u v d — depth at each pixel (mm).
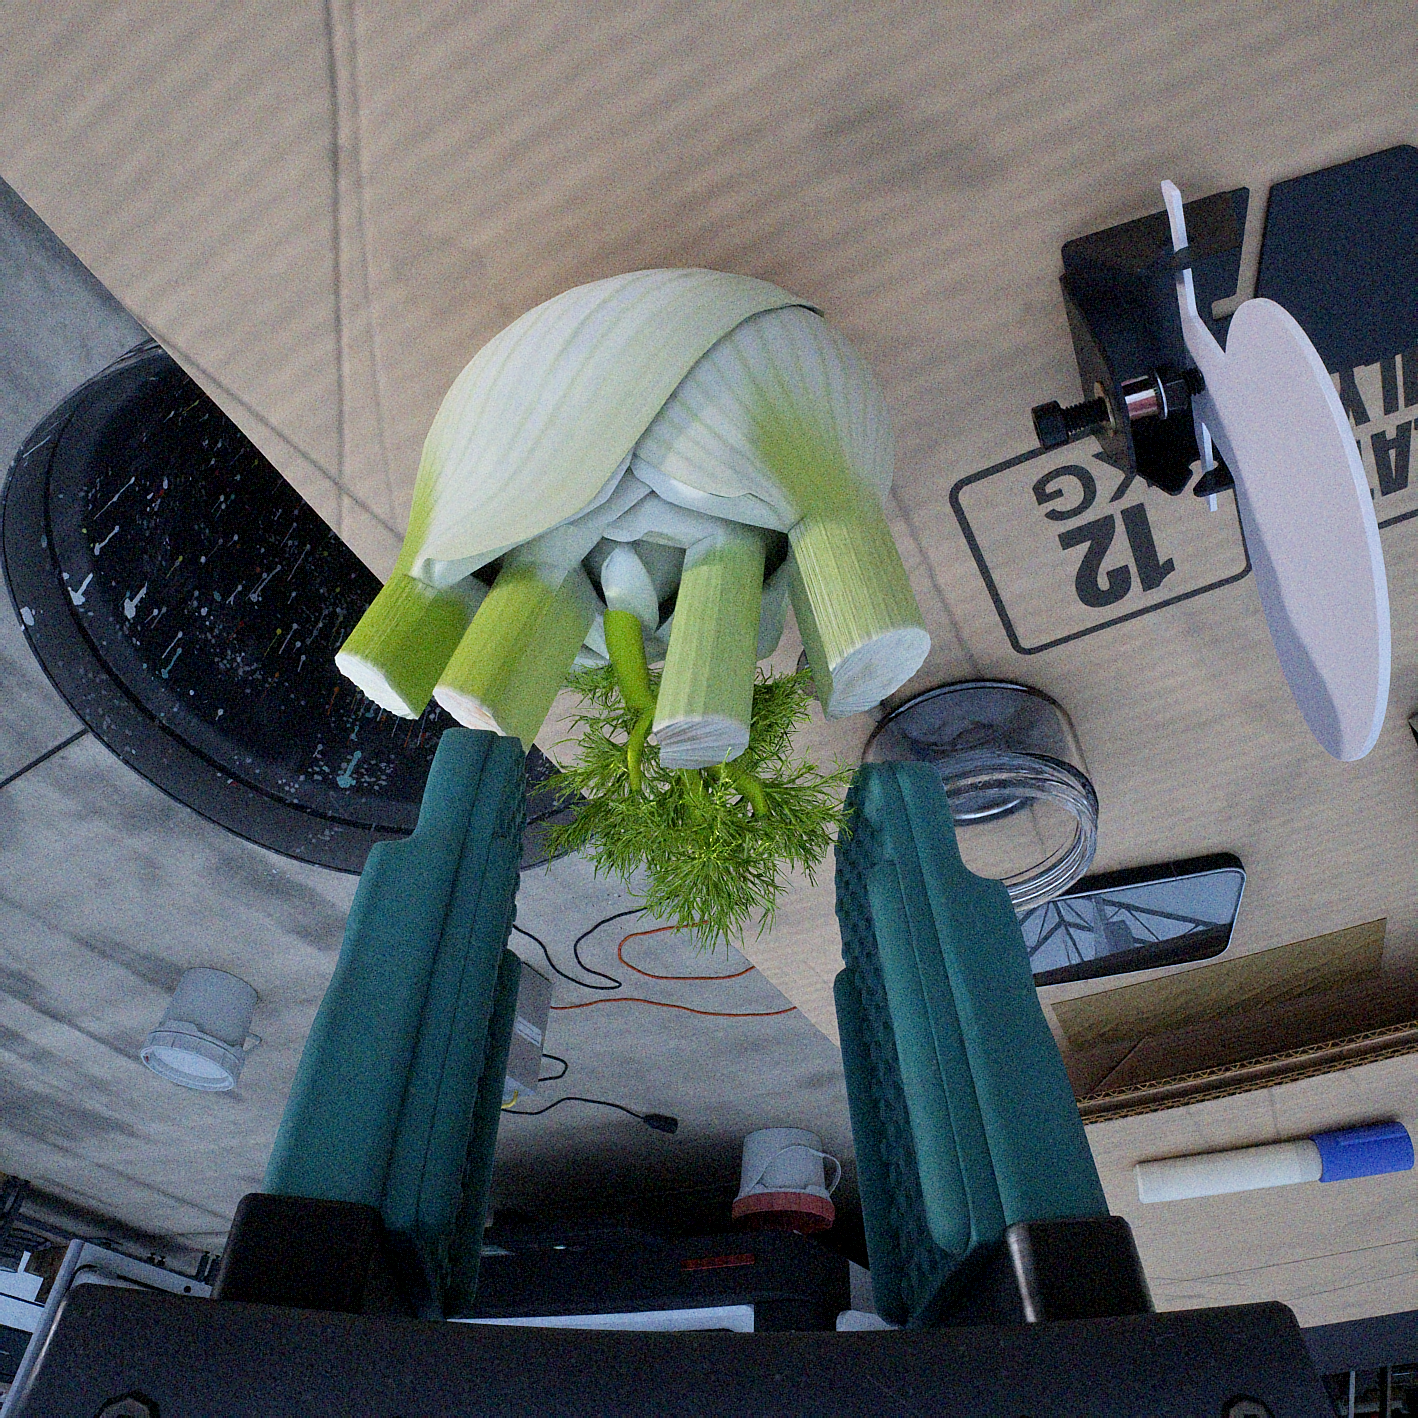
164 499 788
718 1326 2478
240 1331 56
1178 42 163
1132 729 301
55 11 160
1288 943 394
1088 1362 61
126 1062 2804
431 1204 76
